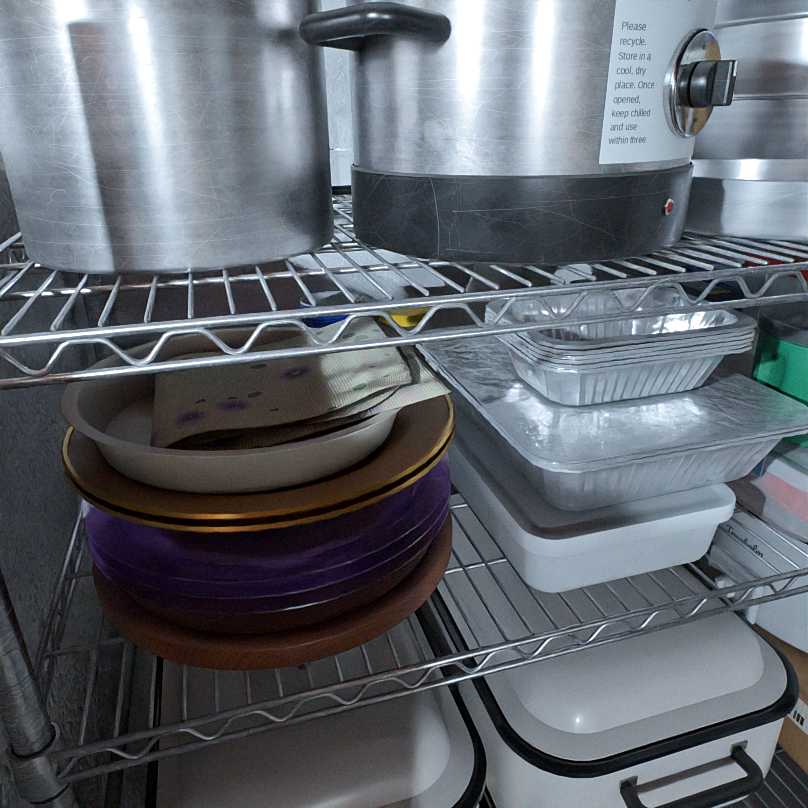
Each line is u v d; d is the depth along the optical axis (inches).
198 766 25.61
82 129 15.49
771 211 19.91
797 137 29.09
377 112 17.78
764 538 35.45
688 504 22.56
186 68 15.29
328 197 20.08
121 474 19.68
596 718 28.34
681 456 21.24
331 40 16.92
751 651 31.01
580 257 17.10
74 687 29.59
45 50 14.92
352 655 30.28
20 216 17.87
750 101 29.94
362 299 45.98
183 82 15.37
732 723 29.16
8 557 23.58
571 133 15.88
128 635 20.31
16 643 15.83
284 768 25.28
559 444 20.34
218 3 15.16
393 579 21.61
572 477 20.51
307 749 25.92
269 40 16.26
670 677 29.53
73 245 16.83
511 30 15.05
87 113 15.33
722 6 30.29
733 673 30.17
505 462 25.45
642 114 16.16
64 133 15.62
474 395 23.98
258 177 17.07
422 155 17.05
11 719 16.34
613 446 20.21
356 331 24.63
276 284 43.81
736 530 37.36
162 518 17.95
